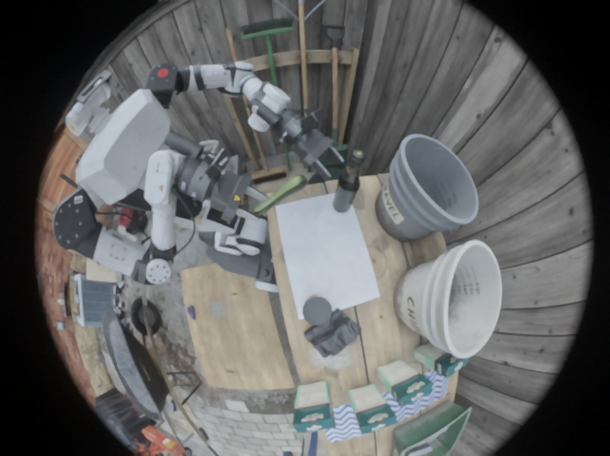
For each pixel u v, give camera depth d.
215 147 0.881
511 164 0.165
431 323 0.222
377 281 0.440
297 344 0.390
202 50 0.320
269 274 1.008
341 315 0.388
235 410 0.823
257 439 0.691
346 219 0.490
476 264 0.270
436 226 0.295
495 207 0.265
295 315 0.413
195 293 1.147
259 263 1.056
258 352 1.037
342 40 0.473
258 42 0.419
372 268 0.450
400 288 0.397
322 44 0.505
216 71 0.252
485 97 0.142
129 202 0.201
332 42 0.435
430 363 0.278
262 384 0.946
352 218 0.491
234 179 0.316
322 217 0.491
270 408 0.872
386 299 0.425
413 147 0.336
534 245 0.130
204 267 1.215
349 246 0.467
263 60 0.500
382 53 0.411
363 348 0.388
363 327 0.403
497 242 0.273
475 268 0.278
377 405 0.239
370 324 0.405
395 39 0.275
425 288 0.268
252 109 0.290
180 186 0.242
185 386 0.835
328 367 0.369
